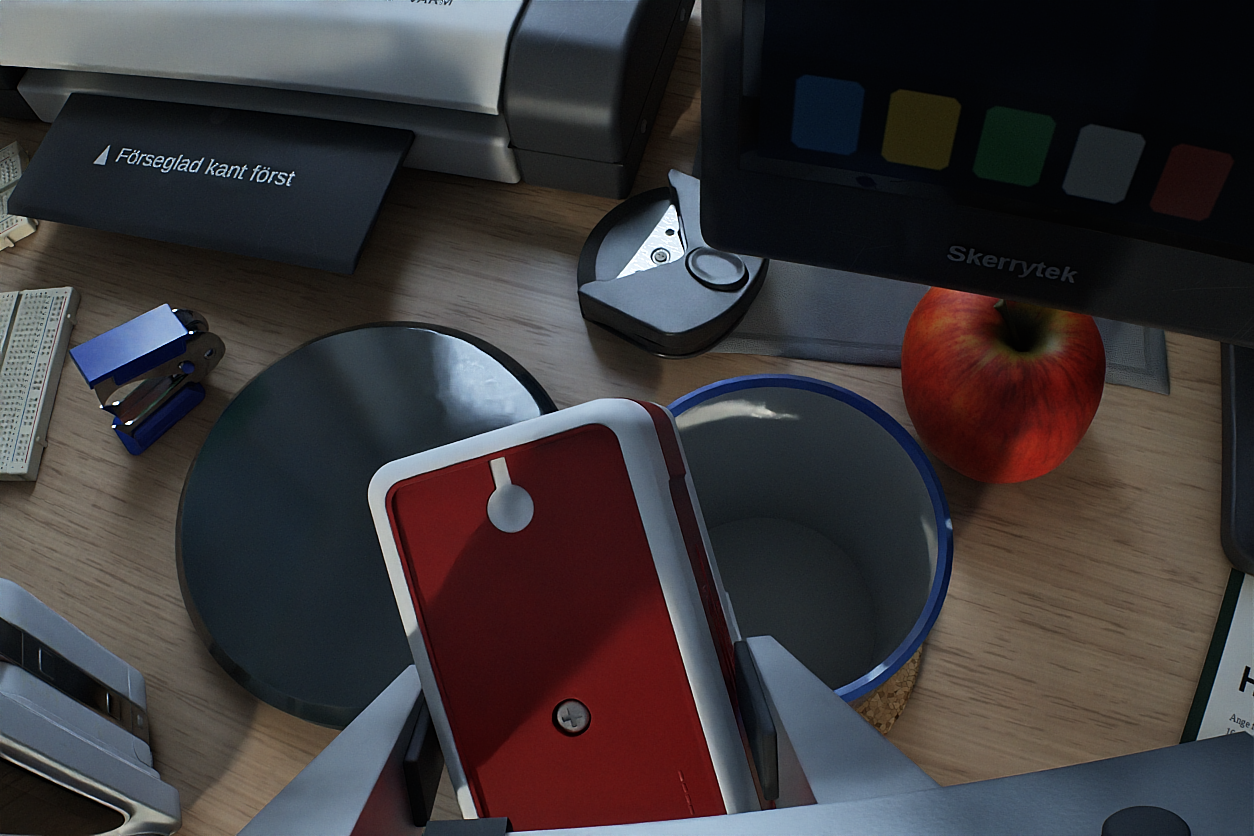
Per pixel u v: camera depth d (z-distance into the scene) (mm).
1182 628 318
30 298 403
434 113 390
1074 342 300
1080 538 334
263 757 328
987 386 297
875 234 234
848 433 266
